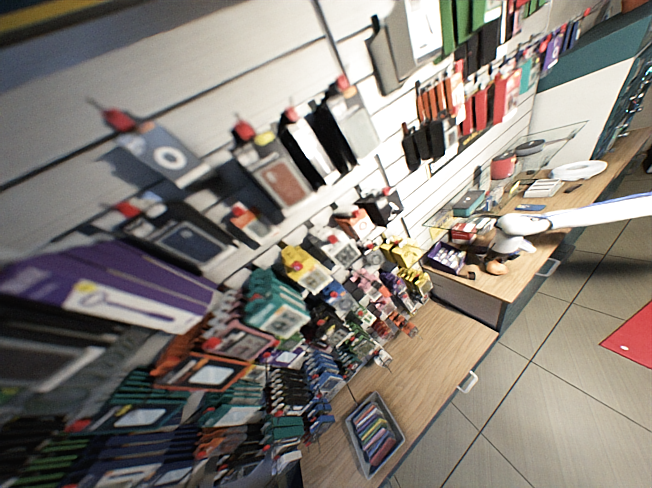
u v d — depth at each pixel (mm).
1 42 198
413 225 736
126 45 238
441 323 969
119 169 270
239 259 415
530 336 956
